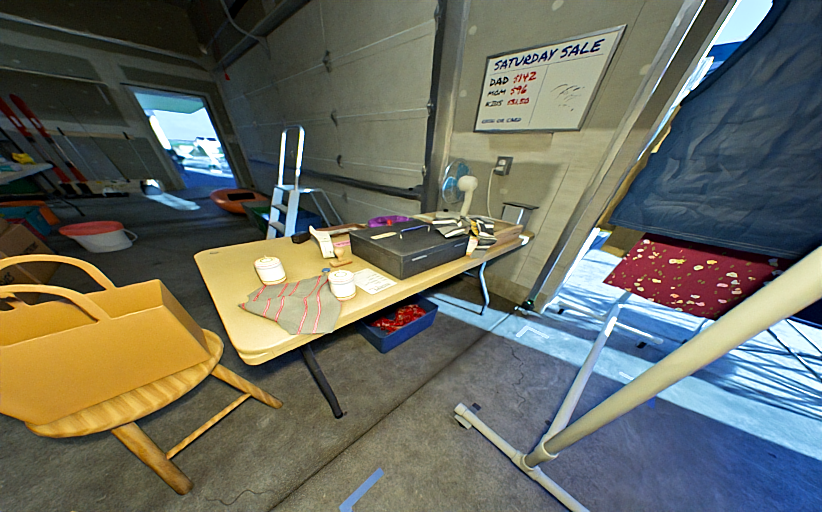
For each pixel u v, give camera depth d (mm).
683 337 1403
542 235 1321
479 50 1156
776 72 299
